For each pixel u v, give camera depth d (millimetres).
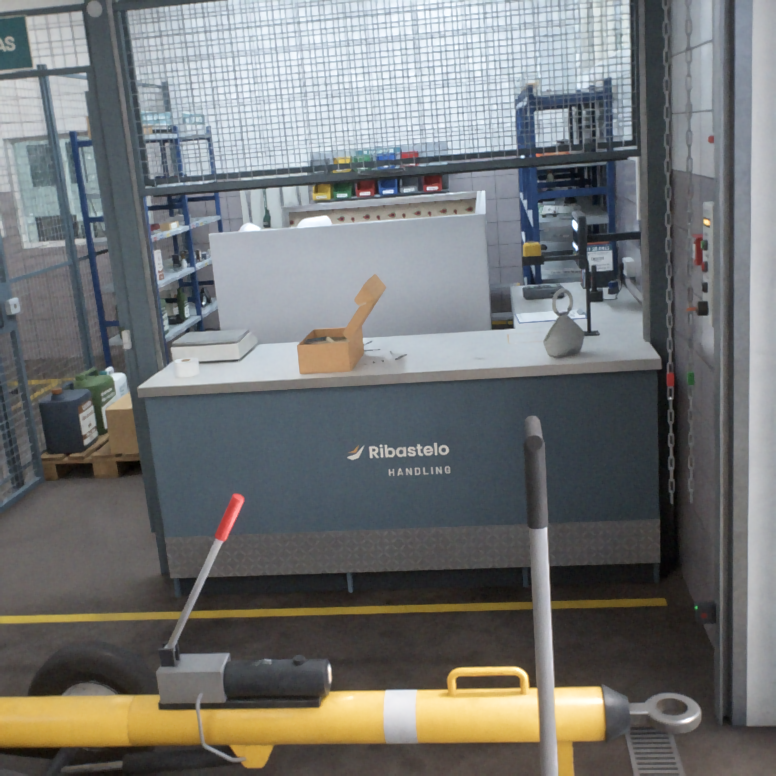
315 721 2451
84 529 4934
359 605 3884
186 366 3904
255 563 3983
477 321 4640
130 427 5612
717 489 2783
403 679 3329
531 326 4337
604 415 3686
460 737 2417
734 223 2566
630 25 3626
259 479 3893
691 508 3631
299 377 3754
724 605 2889
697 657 3311
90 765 2616
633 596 3769
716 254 2632
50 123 6304
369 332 4702
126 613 3982
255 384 3759
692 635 3453
